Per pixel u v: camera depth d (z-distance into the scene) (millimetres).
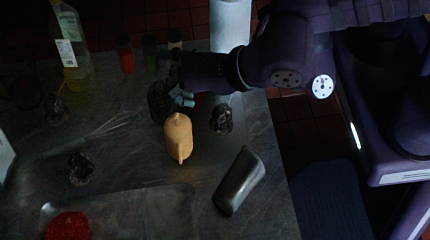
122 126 1162
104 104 1205
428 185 1289
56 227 980
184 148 1053
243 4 1109
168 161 1100
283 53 592
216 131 1145
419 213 1389
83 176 1066
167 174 1078
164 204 1029
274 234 988
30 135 1148
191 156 1107
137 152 1115
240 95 1220
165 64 1290
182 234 986
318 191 1785
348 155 2189
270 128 1156
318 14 615
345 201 1760
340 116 2332
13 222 1008
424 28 1223
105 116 1182
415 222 1431
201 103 1201
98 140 1137
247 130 1152
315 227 1696
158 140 1136
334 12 603
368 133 1022
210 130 1153
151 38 1200
